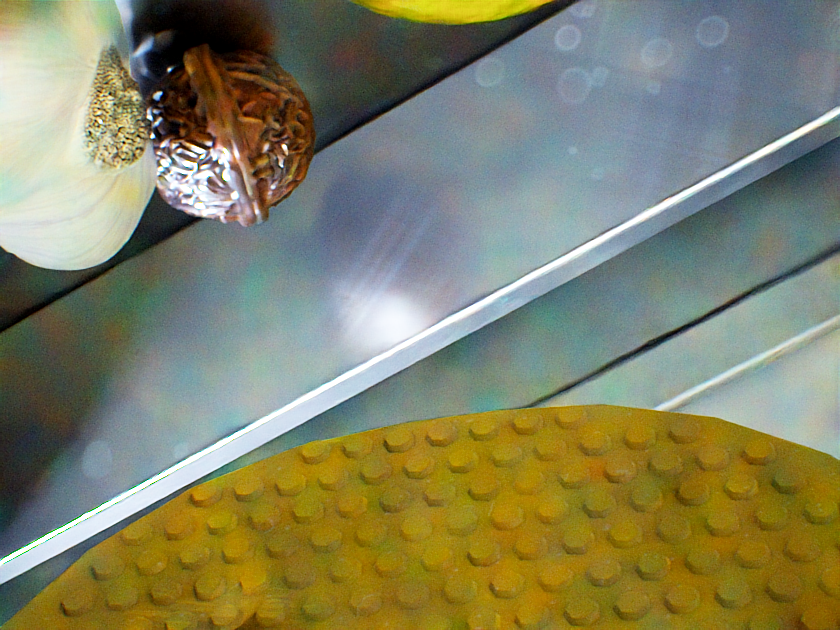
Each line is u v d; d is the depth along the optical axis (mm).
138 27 362
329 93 407
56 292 442
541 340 408
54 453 430
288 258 419
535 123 402
